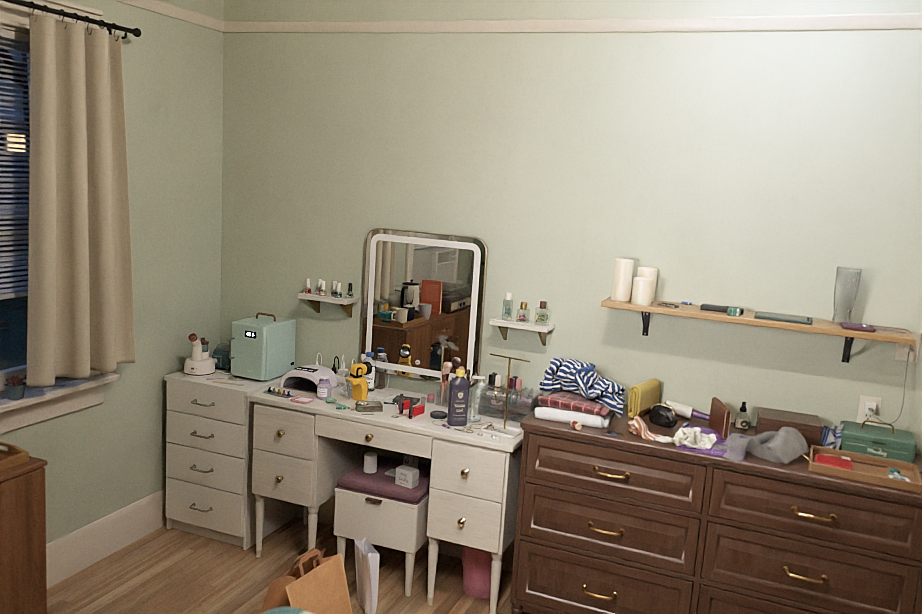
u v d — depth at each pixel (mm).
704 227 3087
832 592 2631
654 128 3108
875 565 2566
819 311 2974
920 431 2903
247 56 3759
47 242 2849
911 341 2688
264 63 3729
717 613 2781
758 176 2991
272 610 2088
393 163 3548
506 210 3379
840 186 2894
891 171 2828
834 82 2858
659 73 3075
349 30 3528
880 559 2561
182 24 3539
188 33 3579
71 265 2989
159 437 3722
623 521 2864
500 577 3372
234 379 3649
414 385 3656
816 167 2915
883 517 2544
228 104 3834
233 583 3334
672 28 3023
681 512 2779
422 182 3508
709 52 2999
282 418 3372
